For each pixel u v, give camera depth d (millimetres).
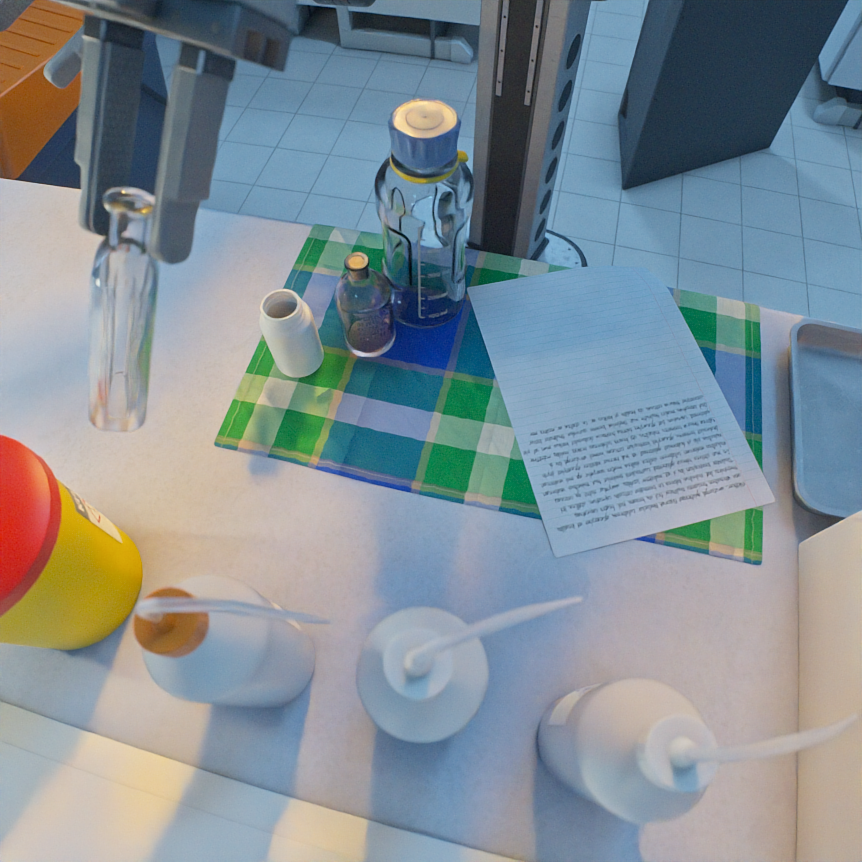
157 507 524
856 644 393
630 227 1879
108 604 443
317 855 380
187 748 435
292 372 572
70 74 522
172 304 628
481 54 1047
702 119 1805
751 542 506
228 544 509
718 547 504
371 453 546
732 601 484
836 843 361
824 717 408
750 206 1928
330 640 472
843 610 417
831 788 380
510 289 631
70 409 570
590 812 415
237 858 369
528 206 1289
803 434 553
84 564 401
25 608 359
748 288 1766
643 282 638
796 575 493
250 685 334
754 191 1961
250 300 629
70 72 520
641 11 2484
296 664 404
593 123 2120
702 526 513
